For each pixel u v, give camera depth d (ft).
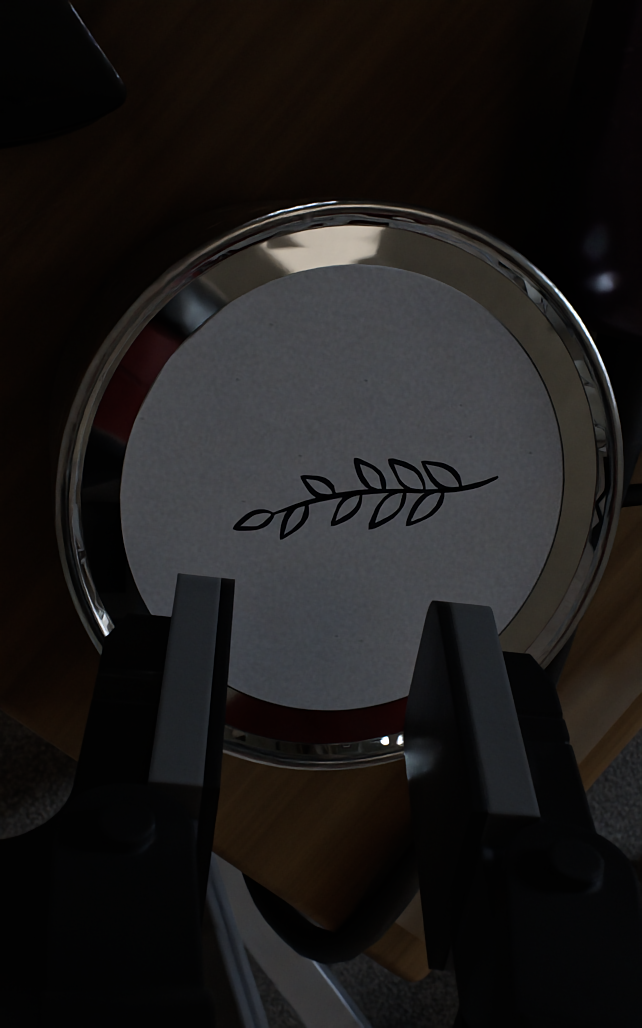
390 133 0.701
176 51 0.663
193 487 0.552
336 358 0.554
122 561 0.553
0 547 0.705
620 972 0.334
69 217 0.671
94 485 0.542
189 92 0.670
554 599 0.609
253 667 0.580
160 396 0.539
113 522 0.548
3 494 0.698
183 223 0.663
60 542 0.538
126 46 0.657
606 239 0.652
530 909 0.349
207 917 2.334
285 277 0.539
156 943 0.321
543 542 0.600
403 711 0.604
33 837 0.367
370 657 0.593
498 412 0.578
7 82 0.559
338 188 0.701
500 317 0.568
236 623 0.573
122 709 0.421
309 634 0.583
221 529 0.560
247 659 0.578
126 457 0.542
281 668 0.583
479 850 0.390
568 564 0.606
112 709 0.420
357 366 0.557
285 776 0.782
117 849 0.345
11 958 0.335
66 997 0.288
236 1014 2.059
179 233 0.626
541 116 0.719
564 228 0.666
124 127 0.666
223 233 0.523
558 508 0.597
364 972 3.790
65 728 0.740
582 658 0.812
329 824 0.798
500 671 0.447
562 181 0.667
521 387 0.578
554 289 0.563
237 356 0.543
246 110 0.679
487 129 0.713
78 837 0.348
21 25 0.552
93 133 0.663
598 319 0.678
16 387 0.686
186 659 0.428
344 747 0.599
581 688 0.817
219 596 0.462
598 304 0.669
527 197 0.728
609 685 0.822
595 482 0.599
